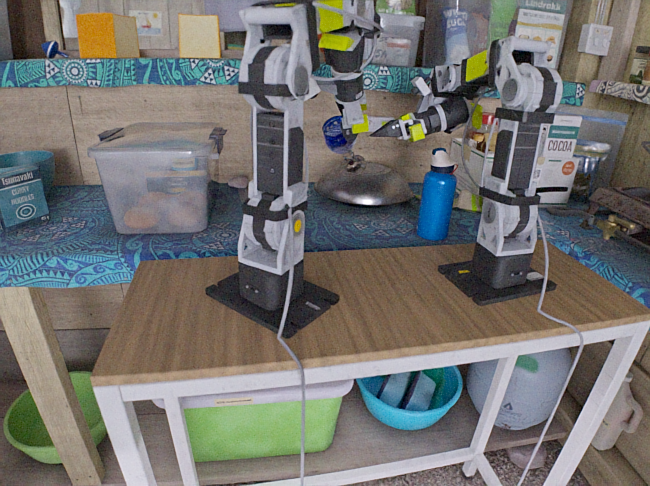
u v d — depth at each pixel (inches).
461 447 49.98
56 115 41.94
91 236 33.11
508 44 23.08
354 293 26.07
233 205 41.33
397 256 31.21
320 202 43.39
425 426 51.71
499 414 50.56
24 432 46.46
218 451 45.70
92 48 40.67
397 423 50.94
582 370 53.93
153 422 51.16
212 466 46.03
